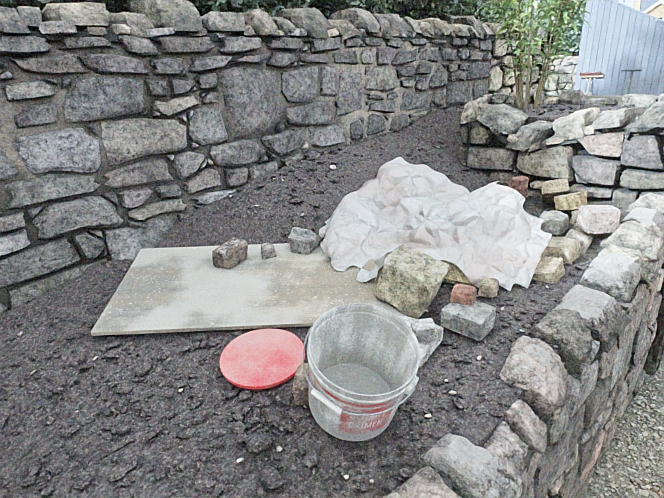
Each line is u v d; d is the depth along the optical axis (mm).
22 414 1439
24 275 1940
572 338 1505
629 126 2385
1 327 1847
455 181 2908
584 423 1748
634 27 8749
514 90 4566
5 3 2071
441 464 1131
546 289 1863
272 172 2708
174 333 1746
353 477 1159
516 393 1340
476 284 1899
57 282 2055
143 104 2114
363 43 3009
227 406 1432
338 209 2221
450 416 1300
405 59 3288
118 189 2164
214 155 2442
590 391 1663
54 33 1804
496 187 2038
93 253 2110
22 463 1273
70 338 1710
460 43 3715
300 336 1715
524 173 2867
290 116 2713
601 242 2143
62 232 2019
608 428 2109
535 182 2807
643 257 1942
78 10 1901
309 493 1130
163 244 2333
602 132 2468
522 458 1249
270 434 1313
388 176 2299
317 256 2132
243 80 2445
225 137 2458
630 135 2362
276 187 2578
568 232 2125
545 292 1844
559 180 2521
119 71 1997
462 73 3845
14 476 1237
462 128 3062
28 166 1868
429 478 1084
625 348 2022
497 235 2001
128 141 2104
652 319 2376
